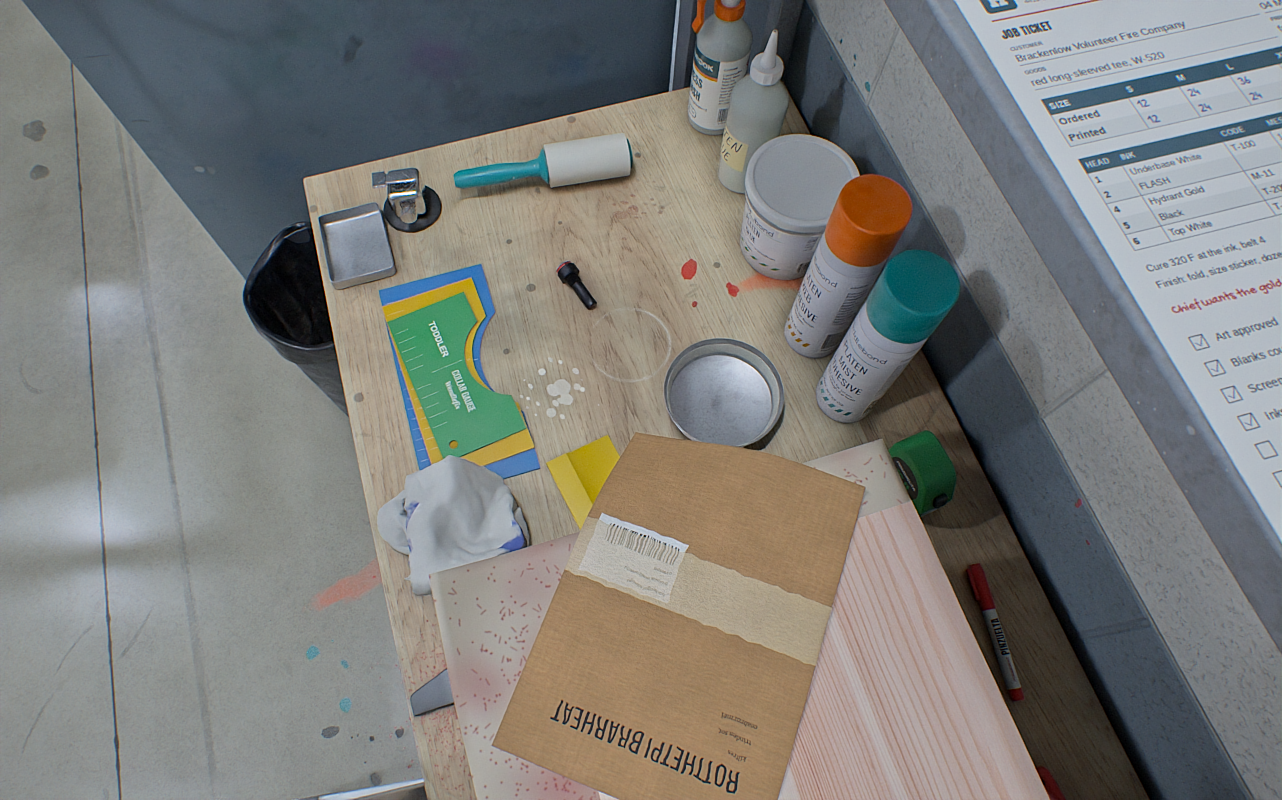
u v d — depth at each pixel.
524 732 0.585
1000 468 0.845
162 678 1.608
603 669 0.603
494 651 0.609
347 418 1.836
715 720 0.590
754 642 0.612
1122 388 0.281
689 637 0.613
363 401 0.879
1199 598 0.624
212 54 1.201
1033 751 0.749
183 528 1.729
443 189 0.991
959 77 0.320
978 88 0.311
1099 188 0.287
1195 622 0.635
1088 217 0.282
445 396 0.876
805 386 0.894
